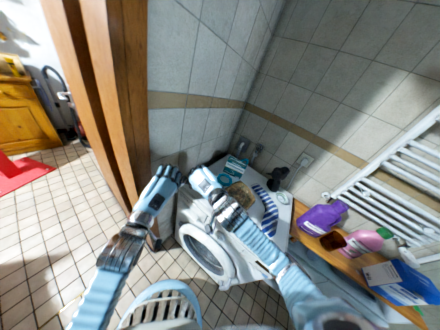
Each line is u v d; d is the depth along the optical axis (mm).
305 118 658
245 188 560
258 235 287
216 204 314
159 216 694
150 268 826
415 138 436
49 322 493
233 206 272
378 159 486
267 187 781
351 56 466
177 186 362
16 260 600
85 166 1294
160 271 832
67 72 458
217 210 291
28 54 1026
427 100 385
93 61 237
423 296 358
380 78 440
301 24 515
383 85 442
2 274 540
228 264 547
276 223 557
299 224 635
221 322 708
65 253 715
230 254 555
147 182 419
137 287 722
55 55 1176
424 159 392
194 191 577
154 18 208
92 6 163
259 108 785
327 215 529
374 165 497
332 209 526
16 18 870
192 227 636
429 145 418
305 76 587
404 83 405
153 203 295
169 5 213
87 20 189
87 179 1185
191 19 261
